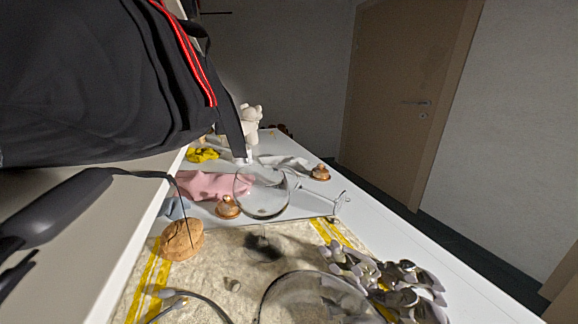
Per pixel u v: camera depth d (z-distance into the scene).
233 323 0.261
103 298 0.085
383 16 1.476
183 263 0.358
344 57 1.960
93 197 0.131
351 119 1.979
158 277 0.334
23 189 0.181
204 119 0.260
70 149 0.196
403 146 1.441
